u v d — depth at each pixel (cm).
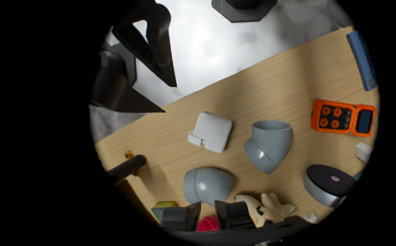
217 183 22.3
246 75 25.2
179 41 39.0
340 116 21.3
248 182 27.8
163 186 29.6
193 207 12.1
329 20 34.9
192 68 39.7
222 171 25.3
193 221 12.1
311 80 24.4
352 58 23.2
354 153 25.3
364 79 22.4
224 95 26.0
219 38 38.1
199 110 26.7
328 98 24.6
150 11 7.6
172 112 27.2
